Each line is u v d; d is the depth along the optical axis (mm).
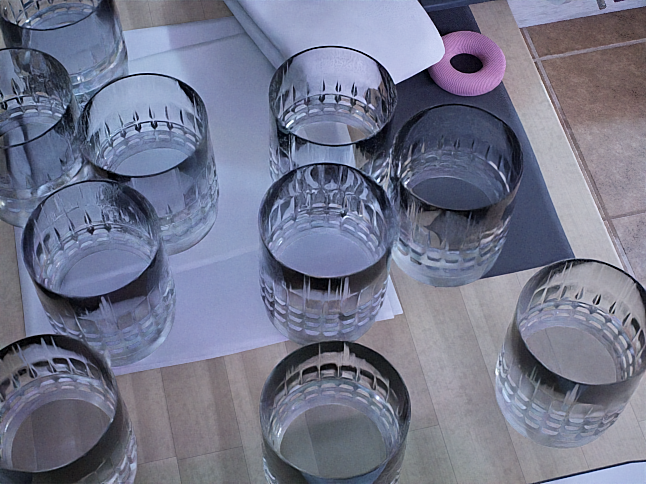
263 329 783
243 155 859
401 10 870
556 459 737
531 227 829
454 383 765
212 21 930
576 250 821
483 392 761
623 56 1964
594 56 1963
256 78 899
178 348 775
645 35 1990
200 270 807
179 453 737
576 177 854
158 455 736
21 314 788
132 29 926
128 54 910
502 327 787
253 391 760
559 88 1925
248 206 835
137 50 913
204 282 802
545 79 1937
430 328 786
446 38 902
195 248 816
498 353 777
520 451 740
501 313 793
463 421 750
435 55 871
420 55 865
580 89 1925
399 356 775
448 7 938
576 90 1923
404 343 780
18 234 821
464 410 755
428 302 797
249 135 869
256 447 739
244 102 886
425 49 866
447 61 892
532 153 865
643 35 1990
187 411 752
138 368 767
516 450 740
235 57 910
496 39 925
